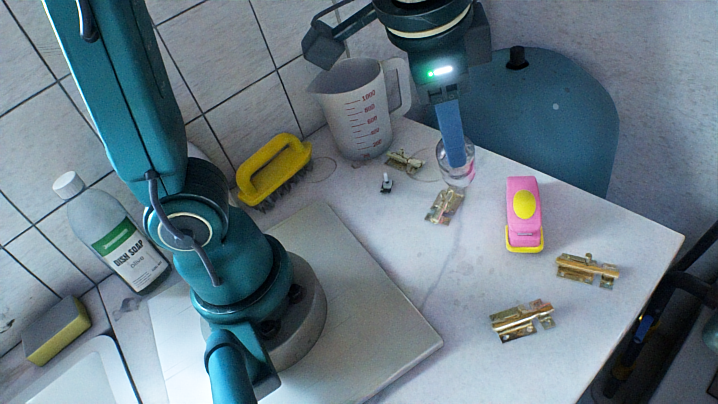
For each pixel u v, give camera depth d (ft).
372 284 1.680
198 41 1.990
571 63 2.478
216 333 1.084
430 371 1.419
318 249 1.889
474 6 0.974
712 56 2.204
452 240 1.796
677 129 2.651
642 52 2.546
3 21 1.442
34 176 1.754
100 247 1.745
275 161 2.355
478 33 0.944
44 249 1.906
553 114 2.294
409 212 1.977
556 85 2.331
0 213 1.712
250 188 2.146
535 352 1.370
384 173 2.074
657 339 3.853
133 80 0.859
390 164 2.253
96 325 1.955
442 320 1.543
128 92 0.872
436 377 1.399
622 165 3.185
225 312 1.343
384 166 2.268
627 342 3.925
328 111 2.156
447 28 0.882
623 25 2.541
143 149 0.966
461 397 1.330
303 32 2.338
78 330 1.903
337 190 2.223
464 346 1.451
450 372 1.399
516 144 2.335
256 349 1.264
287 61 2.352
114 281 2.151
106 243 1.754
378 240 1.900
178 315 1.815
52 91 1.669
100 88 0.851
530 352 1.375
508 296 1.544
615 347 1.320
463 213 1.889
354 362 1.462
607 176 2.551
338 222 1.981
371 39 2.699
